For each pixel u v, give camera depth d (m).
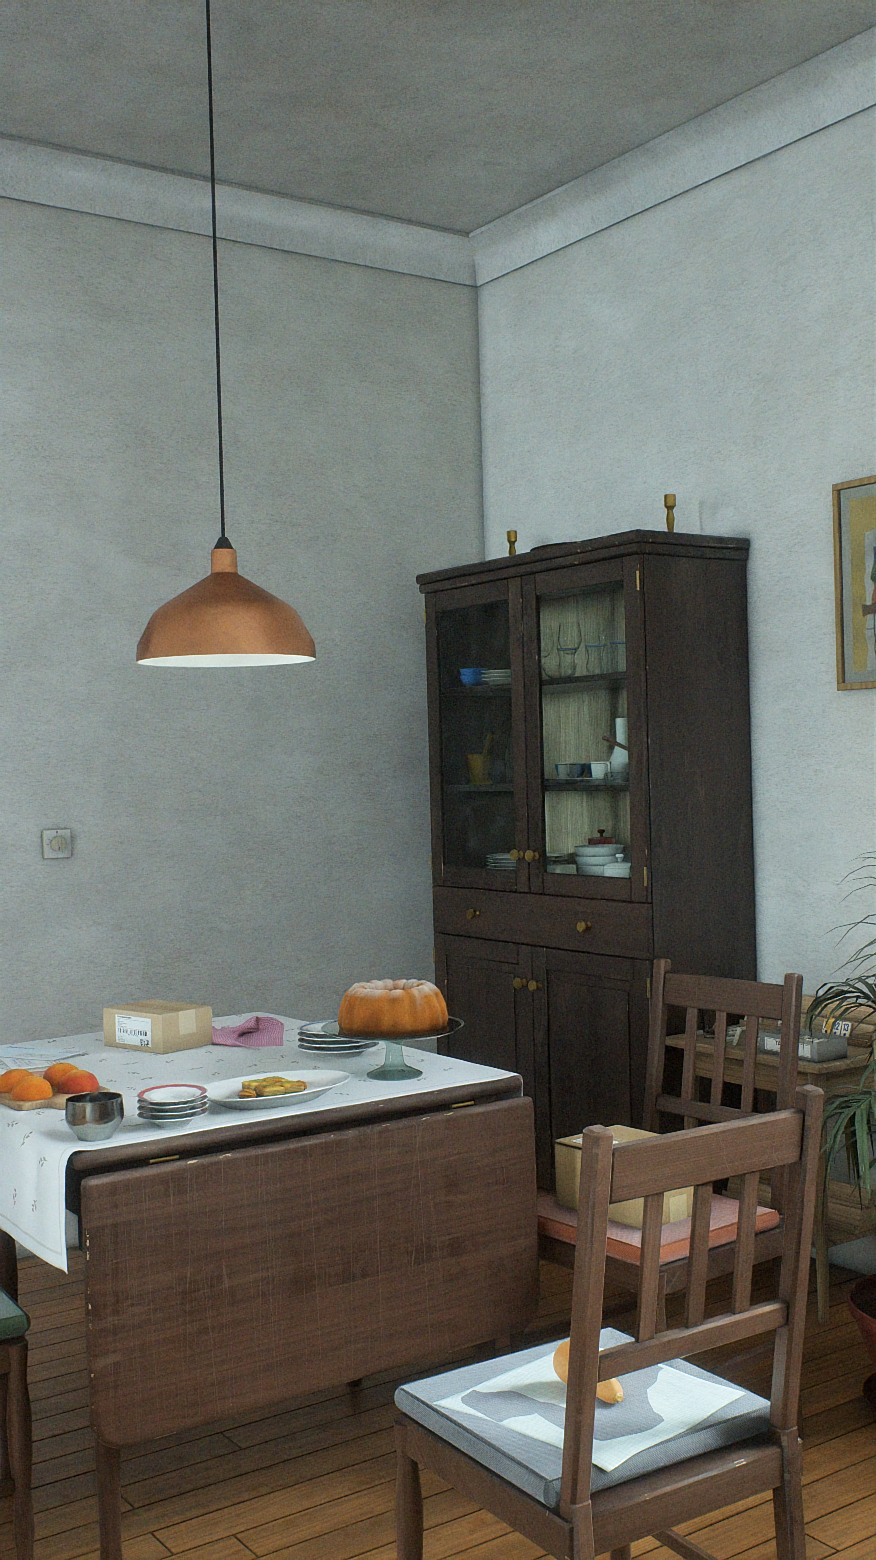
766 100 4.034
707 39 3.743
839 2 3.576
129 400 4.506
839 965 4.020
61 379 4.388
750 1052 3.086
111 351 4.475
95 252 4.449
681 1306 3.780
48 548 4.363
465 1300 2.805
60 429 4.386
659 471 4.523
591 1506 1.881
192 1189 2.501
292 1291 2.602
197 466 4.630
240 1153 2.556
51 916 4.362
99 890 4.444
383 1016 2.876
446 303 5.157
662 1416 2.045
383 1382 3.365
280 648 2.800
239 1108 2.710
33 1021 4.330
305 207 4.737
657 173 4.433
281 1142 2.607
